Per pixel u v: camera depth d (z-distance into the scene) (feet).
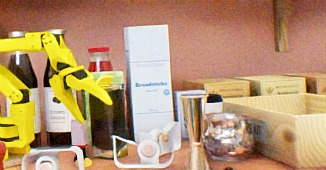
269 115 2.880
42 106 4.472
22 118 3.100
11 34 3.661
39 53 4.471
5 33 4.466
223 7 4.501
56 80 3.039
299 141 2.640
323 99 3.428
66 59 3.030
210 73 4.499
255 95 3.889
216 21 4.500
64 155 3.330
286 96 3.623
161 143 3.141
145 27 3.616
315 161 2.644
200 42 4.497
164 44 3.617
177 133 3.309
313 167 2.646
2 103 4.466
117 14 4.484
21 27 4.469
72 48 4.477
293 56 4.512
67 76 2.985
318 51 4.516
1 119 3.220
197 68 4.497
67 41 4.476
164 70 3.617
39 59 4.471
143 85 3.615
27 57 3.670
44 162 2.743
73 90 3.633
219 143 2.868
